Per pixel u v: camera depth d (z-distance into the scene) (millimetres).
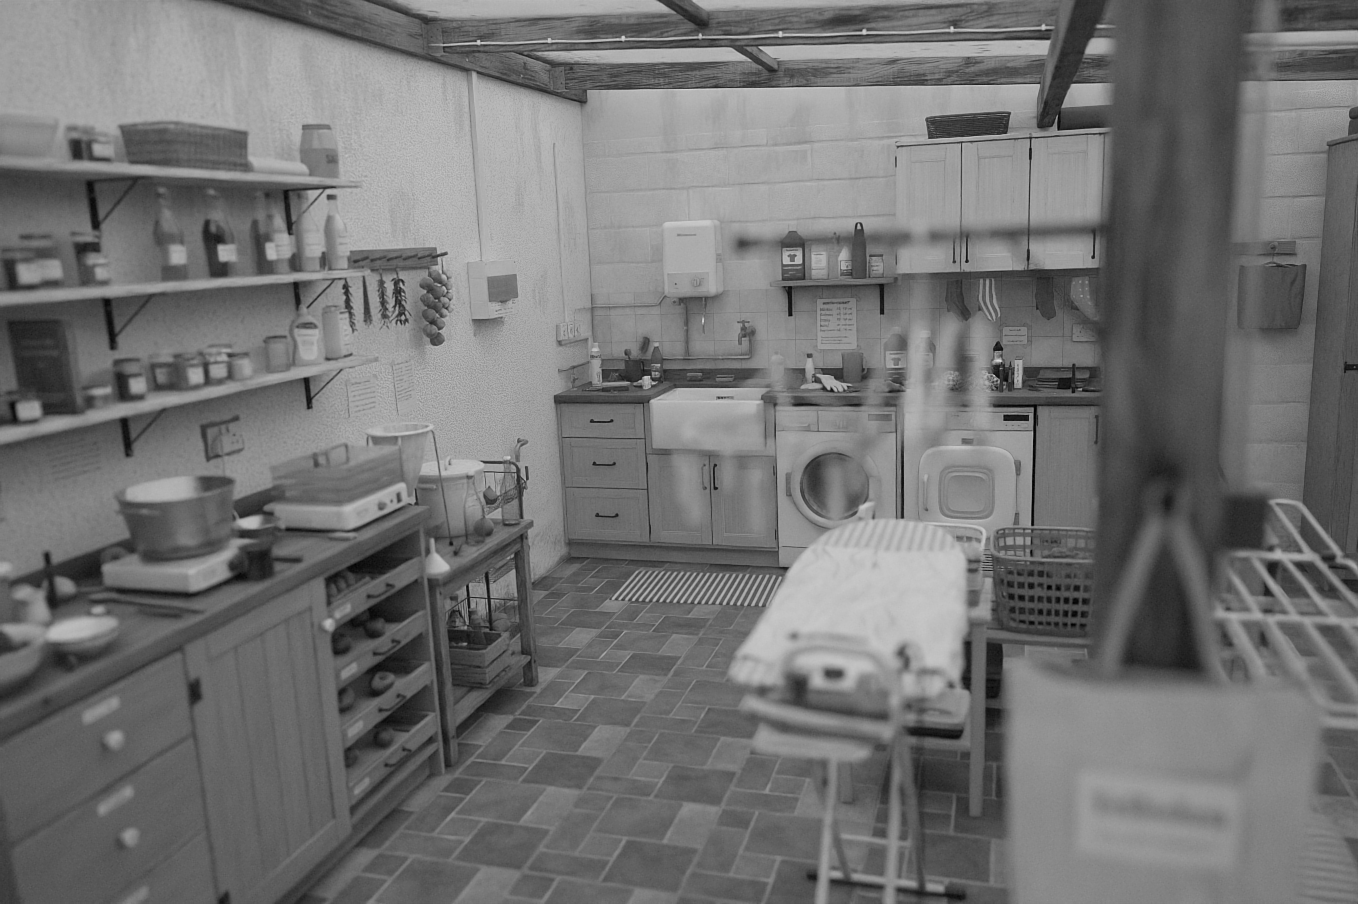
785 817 3166
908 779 2232
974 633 3017
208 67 3170
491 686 3873
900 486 5218
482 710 3982
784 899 2776
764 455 5387
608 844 3063
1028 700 1156
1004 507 5072
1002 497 5064
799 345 5813
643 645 4553
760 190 5719
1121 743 1129
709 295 5693
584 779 3439
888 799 3242
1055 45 3158
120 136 2861
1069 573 3503
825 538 2760
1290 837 1102
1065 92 3867
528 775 3480
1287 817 1099
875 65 4979
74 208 2724
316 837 2831
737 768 3469
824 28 3826
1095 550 1214
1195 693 1100
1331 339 4828
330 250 3547
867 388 5385
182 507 2546
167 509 2534
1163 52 1051
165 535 2555
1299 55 4490
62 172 2497
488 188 4888
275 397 3487
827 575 2457
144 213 2945
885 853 2962
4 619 2220
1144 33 1053
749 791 3322
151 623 2378
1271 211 5050
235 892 2533
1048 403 4918
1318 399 5012
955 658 1997
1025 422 5002
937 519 5174
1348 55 4440
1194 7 1036
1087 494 4973
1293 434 5213
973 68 4862
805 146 5606
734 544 5526
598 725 3820
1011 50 4669
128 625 2371
